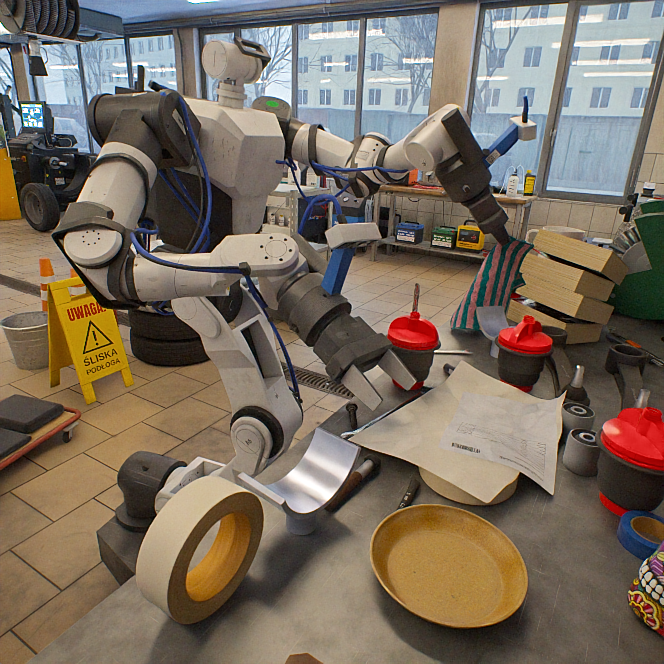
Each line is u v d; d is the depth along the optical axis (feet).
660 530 1.790
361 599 1.514
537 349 2.635
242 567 1.520
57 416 7.151
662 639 1.431
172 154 2.830
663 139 14.422
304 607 1.481
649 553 1.682
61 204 24.447
